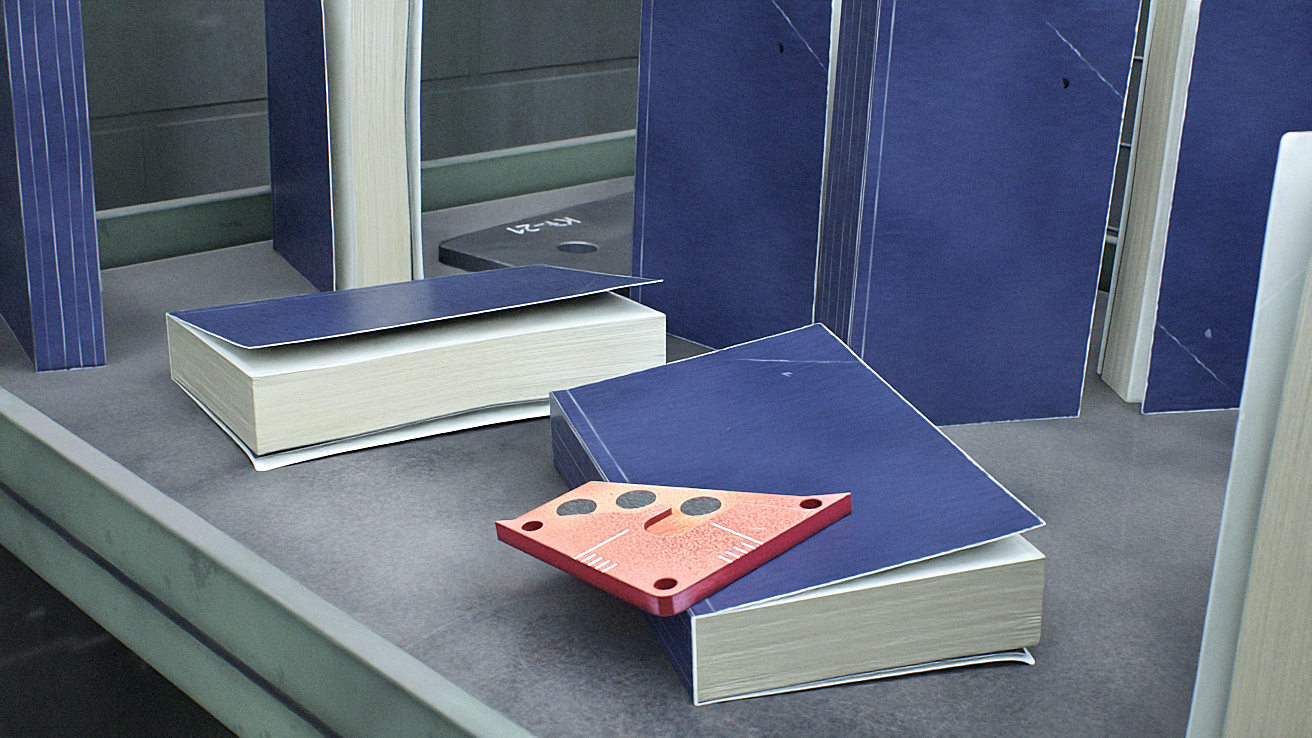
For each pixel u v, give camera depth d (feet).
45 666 3.101
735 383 1.976
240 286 2.686
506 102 3.508
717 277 2.455
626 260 2.811
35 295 2.237
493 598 1.718
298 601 1.502
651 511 1.655
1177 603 1.775
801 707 1.542
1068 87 2.107
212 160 3.054
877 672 1.593
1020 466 2.116
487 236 2.916
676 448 1.836
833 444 1.797
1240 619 1.380
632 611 1.705
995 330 2.206
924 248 2.131
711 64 2.367
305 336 2.021
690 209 2.461
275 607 1.508
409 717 1.377
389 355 2.051
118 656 3.209
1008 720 1.536
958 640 1.599
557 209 3.247
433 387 2.093
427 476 2.004
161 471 1.983
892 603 1.561
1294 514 1.270
